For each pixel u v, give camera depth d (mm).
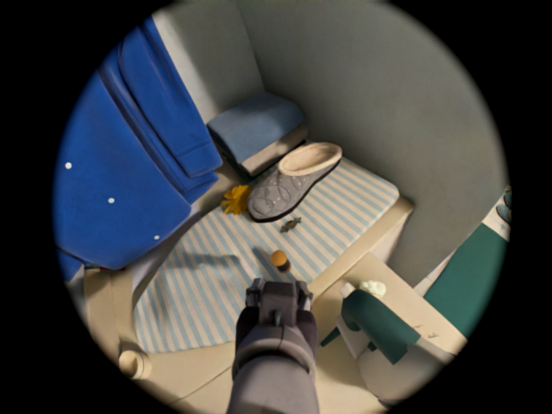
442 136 311
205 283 394
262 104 584
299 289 212
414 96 311
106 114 253
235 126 516
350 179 457
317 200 446
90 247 343
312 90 522
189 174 399
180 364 376
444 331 302
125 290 518
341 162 496
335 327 345
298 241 399
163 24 446
